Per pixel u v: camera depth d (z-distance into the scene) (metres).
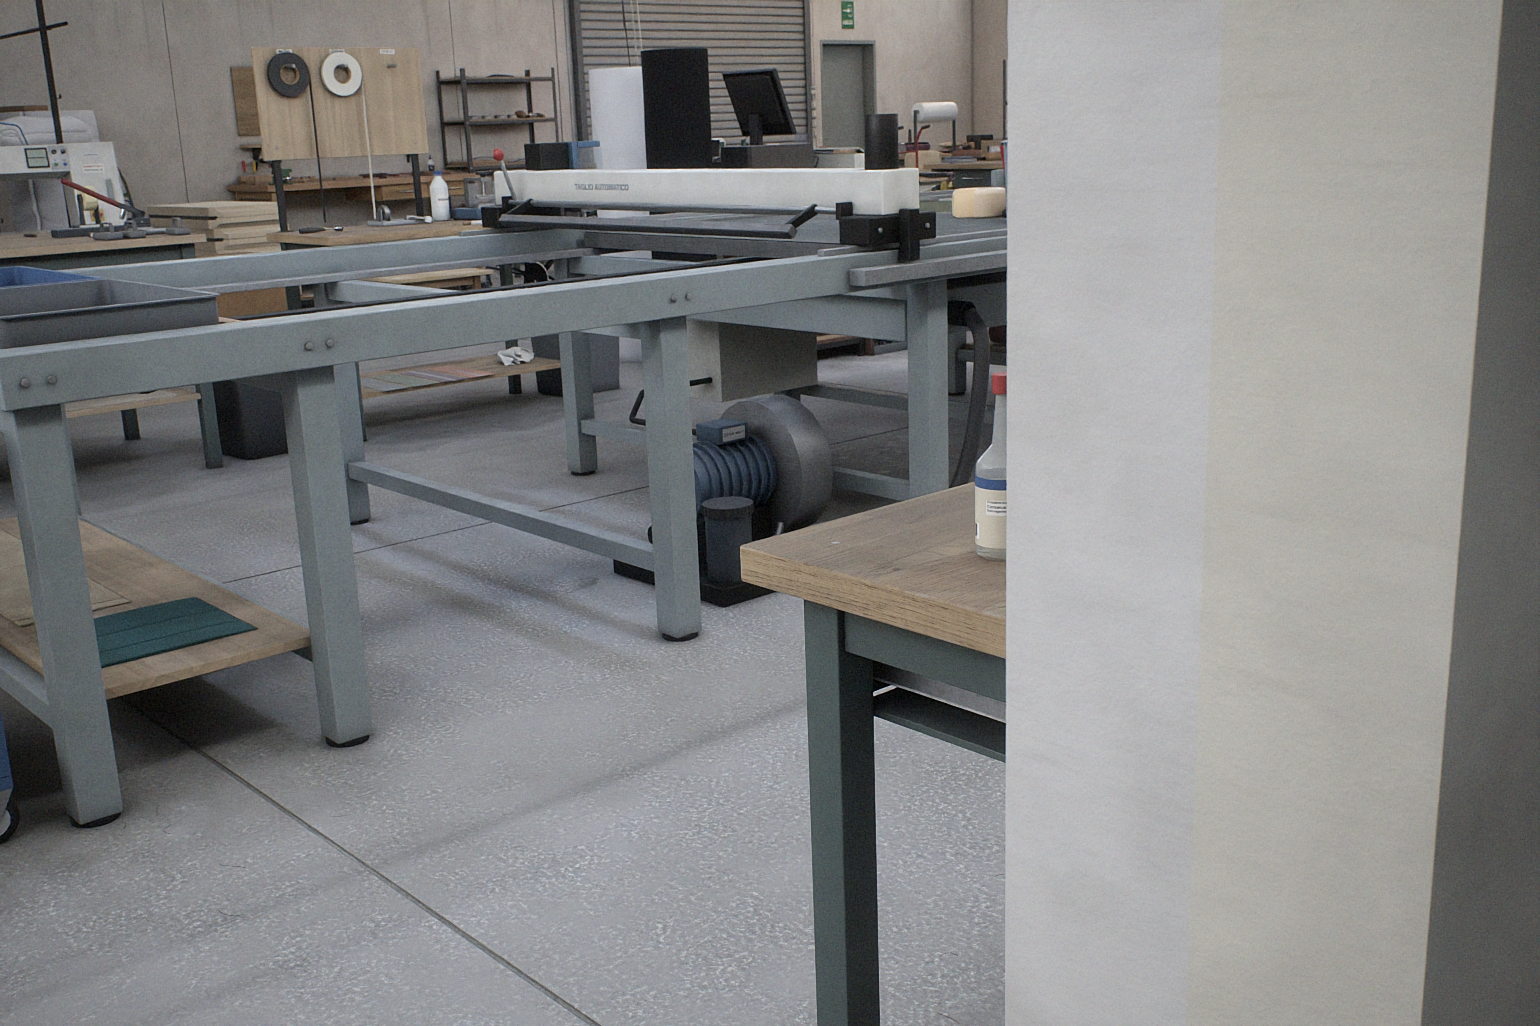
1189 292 0.587
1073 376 0.636
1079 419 0.638
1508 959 0.625
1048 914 0.707
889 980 2.251
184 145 12.651
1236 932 0.629
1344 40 0.523
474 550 4.654
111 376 2.715
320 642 3.139
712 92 16.152
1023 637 0.685
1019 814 0.708
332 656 3.129
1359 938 0.587
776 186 4.218
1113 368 0.620
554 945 2.382
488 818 2.832
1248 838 0.616
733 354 5.720
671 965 2.313
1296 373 0.560
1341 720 0.574
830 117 17.626
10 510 5.400
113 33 12.139
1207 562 0.605
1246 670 0.601
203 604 3.408
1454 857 0.570
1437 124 0.505
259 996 2.271
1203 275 0.581
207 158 12.794
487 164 14.066
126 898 2.583
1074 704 0.670
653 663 3.616
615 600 4.109
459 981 2.291
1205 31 0.561
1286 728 0.593
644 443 5.278
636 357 8.254
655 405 3.628
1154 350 0.604
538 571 4.407
